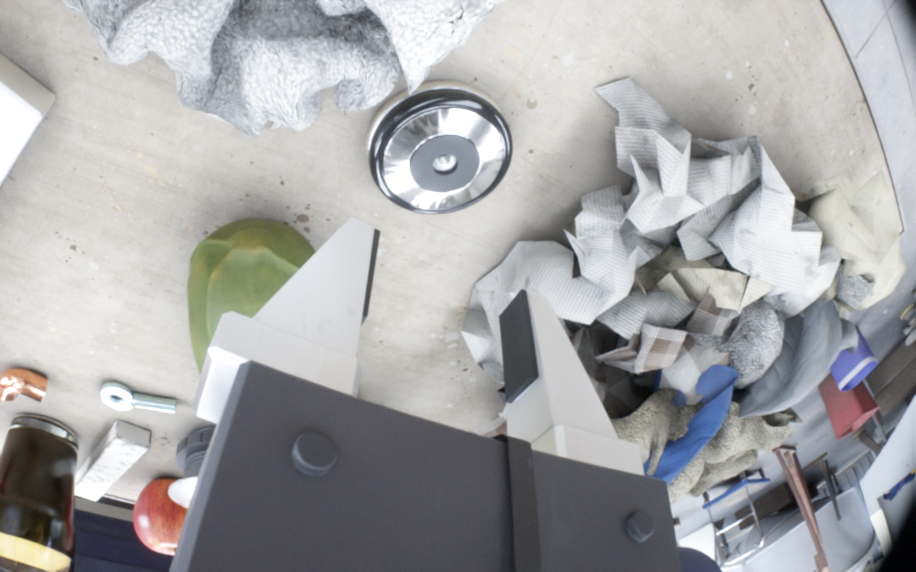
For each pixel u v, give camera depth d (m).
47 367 0.297
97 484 0.393
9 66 0.159
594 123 0.209
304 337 0.103
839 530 3.721
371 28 0.166
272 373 0.079
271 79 0.159
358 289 0.121
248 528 0.060
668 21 0.175
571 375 0.128
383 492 0.071
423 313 0.285
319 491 0.067
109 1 0.141
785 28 0.172
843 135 0.215
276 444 0.070
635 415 0.231
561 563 0.071
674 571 0.075
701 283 0.217
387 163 0.201
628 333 0.239
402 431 0.080
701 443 0.221
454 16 0.122
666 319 0.231
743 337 0.222
